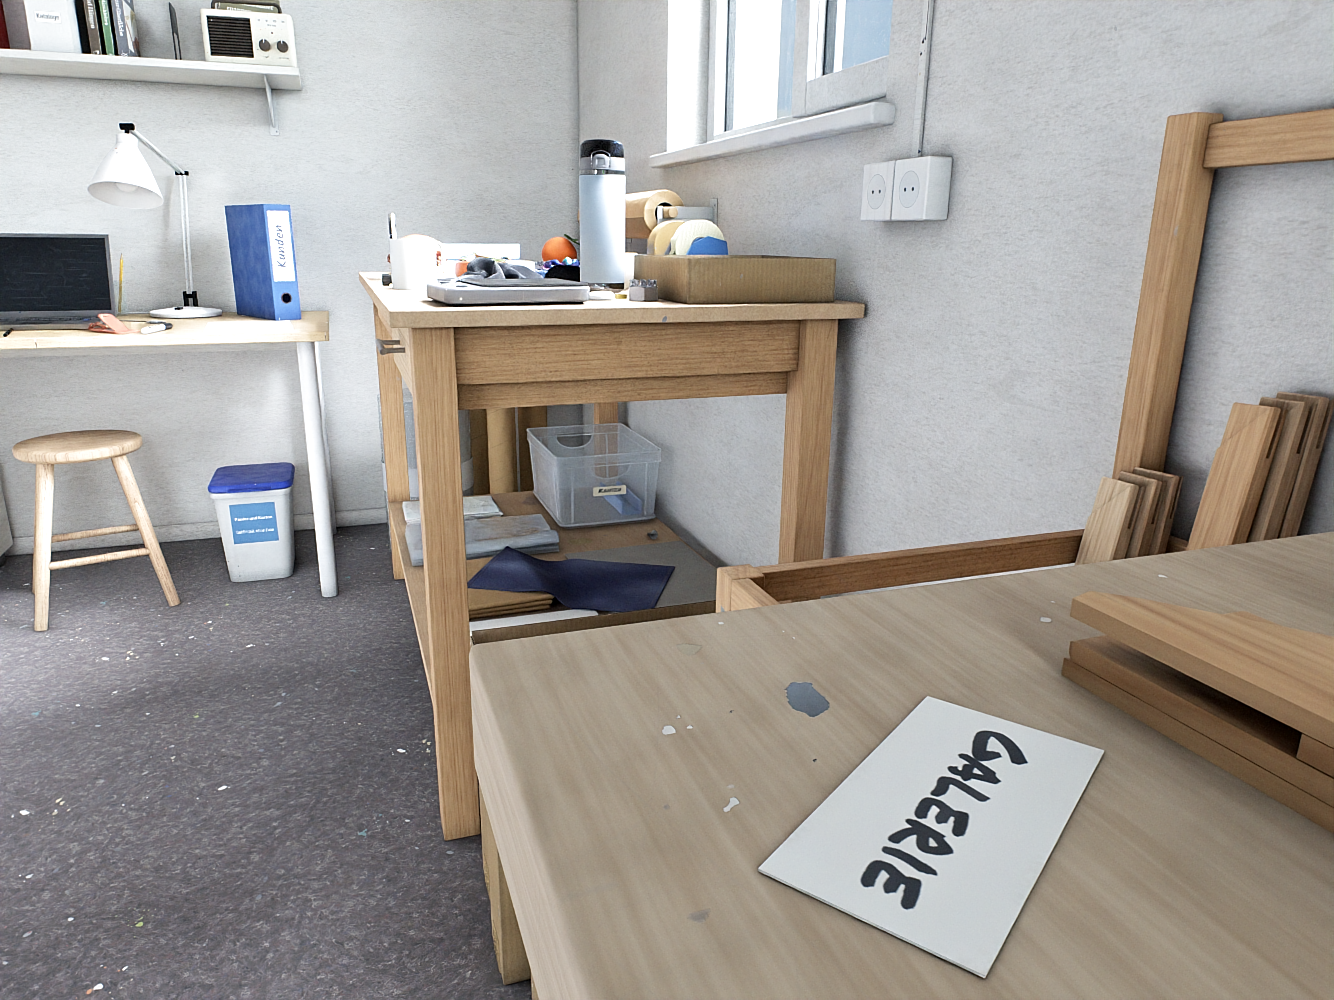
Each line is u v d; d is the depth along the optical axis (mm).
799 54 1810
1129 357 1014
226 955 1290
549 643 188
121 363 2828
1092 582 225
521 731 155
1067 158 1074
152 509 2969
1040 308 1135
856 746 151
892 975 104
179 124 2711
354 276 2982
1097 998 101
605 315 1353
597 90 2843
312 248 2918
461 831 1540
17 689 2031
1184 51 918
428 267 1722
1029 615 205
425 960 1285
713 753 149
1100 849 126
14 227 2646
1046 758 147
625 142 2625
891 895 116
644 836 128
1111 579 227
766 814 133
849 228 1536
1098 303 1049
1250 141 832
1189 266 908
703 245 1779
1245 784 142
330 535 2524
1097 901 116
